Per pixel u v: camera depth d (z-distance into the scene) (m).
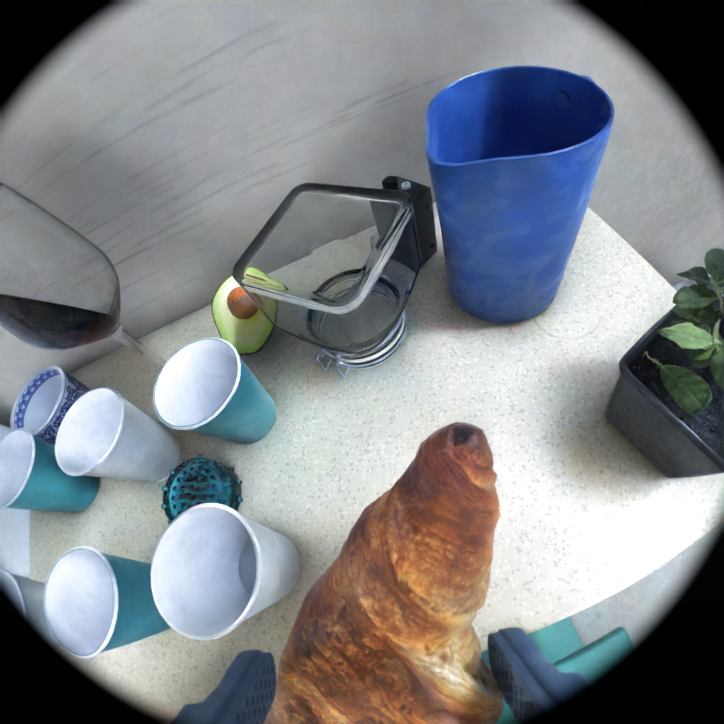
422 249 0.350
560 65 0.321
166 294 0.413
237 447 0.332
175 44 0.231
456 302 0.335
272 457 0.318
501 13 0.270
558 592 0.214
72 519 0.343
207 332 0.416
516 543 0.236
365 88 0.299
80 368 0.461
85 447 0.305
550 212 0.206
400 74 0.297
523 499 0.248
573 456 0.252
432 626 0.088
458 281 0.290
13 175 0.257
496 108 0.248
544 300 0.294
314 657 0.101
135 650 0.263
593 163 0.185
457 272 0.278
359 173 0.365
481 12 0.267
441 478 0.091
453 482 0.090
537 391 0.282
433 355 0.323
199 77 0.255
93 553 0.237
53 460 0.305
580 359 0.284
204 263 0.396
